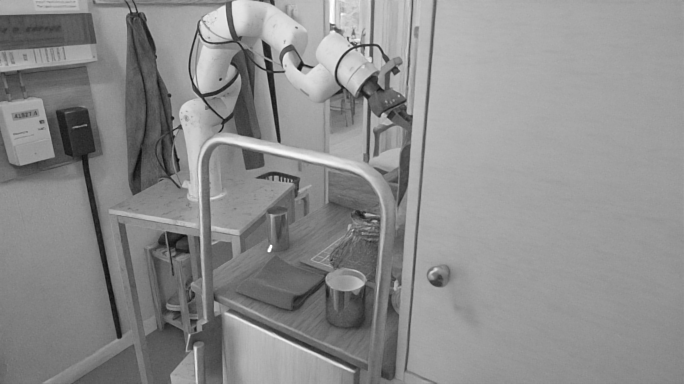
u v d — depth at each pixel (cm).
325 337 91.8
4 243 168.8
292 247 124.7
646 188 54.4
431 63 64.3
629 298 59.2
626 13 50.2
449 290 73.3
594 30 52.3
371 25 380.4
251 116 245.8
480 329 72.5
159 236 226.7
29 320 182.2
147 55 185.6
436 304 75.4
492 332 71.5
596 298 61.5
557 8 53.5
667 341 58.4
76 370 202.4
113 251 207.2
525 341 69.0
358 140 552.0
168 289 238.6
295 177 275.2
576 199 59.0
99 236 196.8
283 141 291.7
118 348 218.5
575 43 53.7
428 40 62.5
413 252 74.5
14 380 182.2
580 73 54.4
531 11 55.1
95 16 178.9
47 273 184.3
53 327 191.1
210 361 108.1
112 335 216.0
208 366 107.8
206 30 119.3
